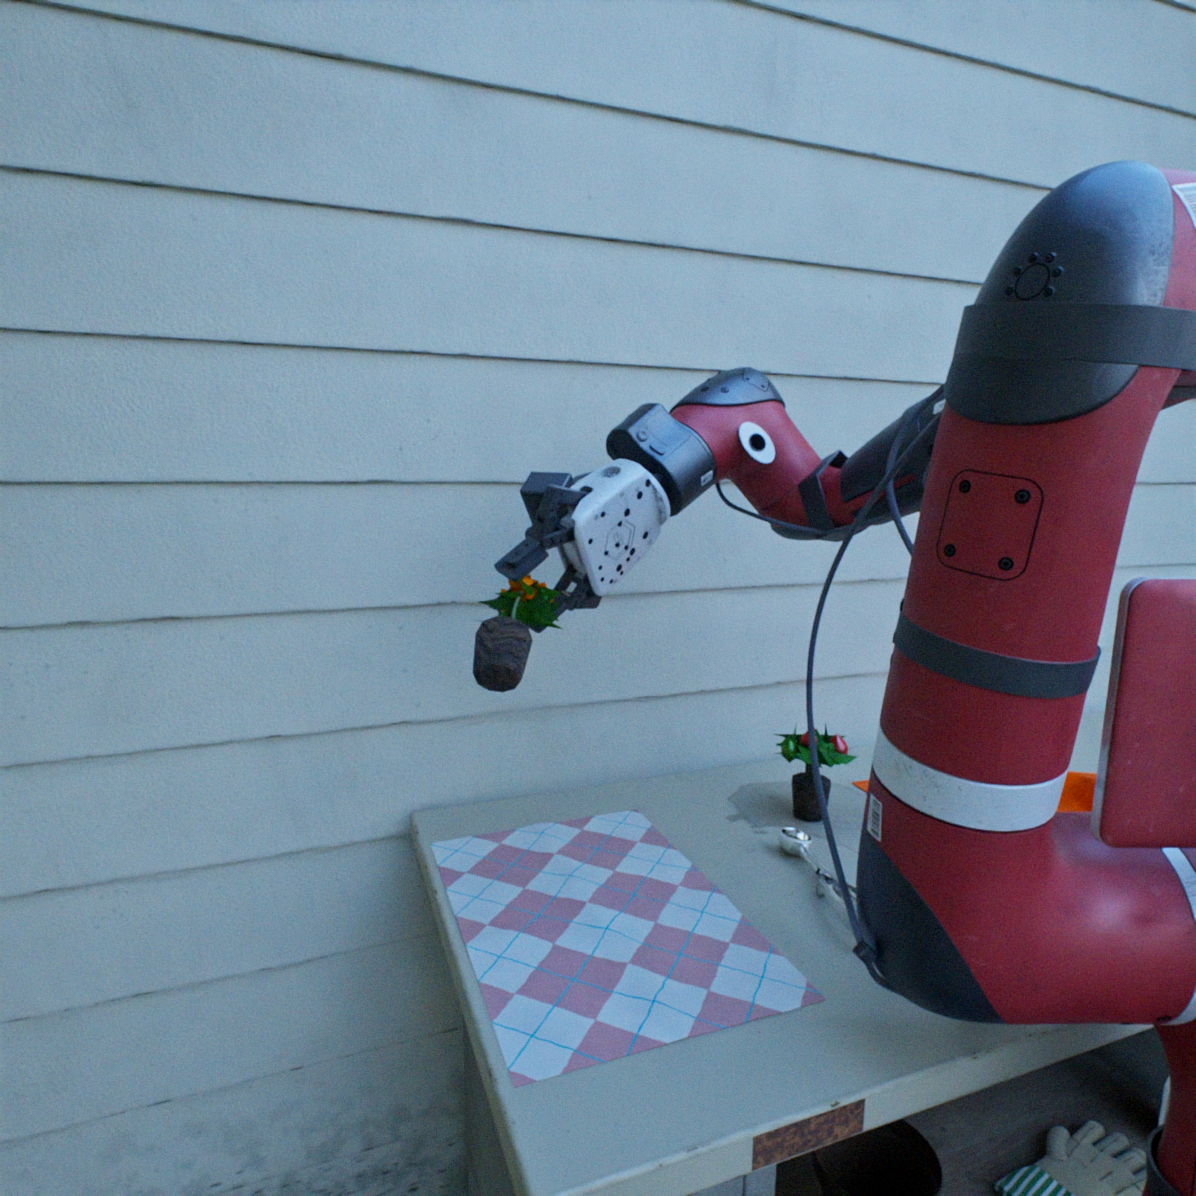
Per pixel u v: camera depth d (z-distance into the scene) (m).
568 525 0.682
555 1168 0.459
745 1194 0.611
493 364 0.923
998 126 1.119
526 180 0.897
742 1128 0.488
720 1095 0.514
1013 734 0.405
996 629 0.391
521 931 0.694
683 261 0.986
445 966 1.033
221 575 0.852
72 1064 0.884
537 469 0.958
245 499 0.851
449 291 0.888
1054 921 0.451
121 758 0.851
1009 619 0.387
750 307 1.028
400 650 0.939
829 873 0.768
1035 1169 1.082
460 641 0.964
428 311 0.882
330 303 0.845
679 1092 0.517
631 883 0.780
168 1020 0.916
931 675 0.421
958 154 1.100
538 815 0.942
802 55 0.995
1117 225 0.334
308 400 0.855
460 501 0.936
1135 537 1.369
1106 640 1.385
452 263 0.885
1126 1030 0.611
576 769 1.051
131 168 0.759
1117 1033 0.608
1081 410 0.347
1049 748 0.410
